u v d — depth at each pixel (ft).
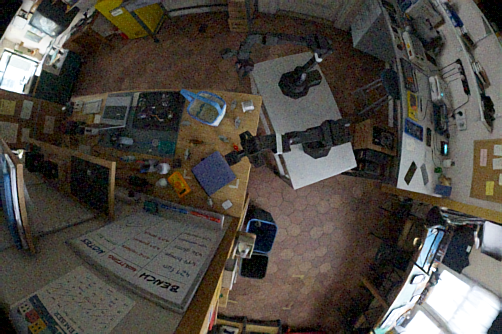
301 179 3.269
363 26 3.493
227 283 1.451
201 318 0.780
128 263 1.029
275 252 5.624
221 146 2.894
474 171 1.378
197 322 0.737
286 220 5.532
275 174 5.478
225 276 1.447
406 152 2.419
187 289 0.988
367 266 5.428
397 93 3.191
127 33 4.801
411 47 2.010
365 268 5.439
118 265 0.950
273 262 5.642
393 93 3.204
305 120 3.203
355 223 5.385
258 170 5.503
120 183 3.074
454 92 1.801
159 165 2.707
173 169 2.971
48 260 0.529
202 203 2.968
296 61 3.138
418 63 2.111
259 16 5.164
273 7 4.721
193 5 4.791
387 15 2.155
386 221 5.292
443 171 2.336
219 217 2.172
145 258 1.184
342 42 5.017
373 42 3.746
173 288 0.953
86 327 0.319
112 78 5.694
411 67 2.197
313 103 3.172
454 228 2.490
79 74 5.863
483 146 1.081
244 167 2.889
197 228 2.103
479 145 1.207
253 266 4.943
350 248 5.441
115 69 5.664
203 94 2.593
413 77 2.214
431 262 2.110
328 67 5.147
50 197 1.345
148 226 1.780
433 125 2.309
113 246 1.150
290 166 3.270
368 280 4.917
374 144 4.253
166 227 1.899
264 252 4.293
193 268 1.263
